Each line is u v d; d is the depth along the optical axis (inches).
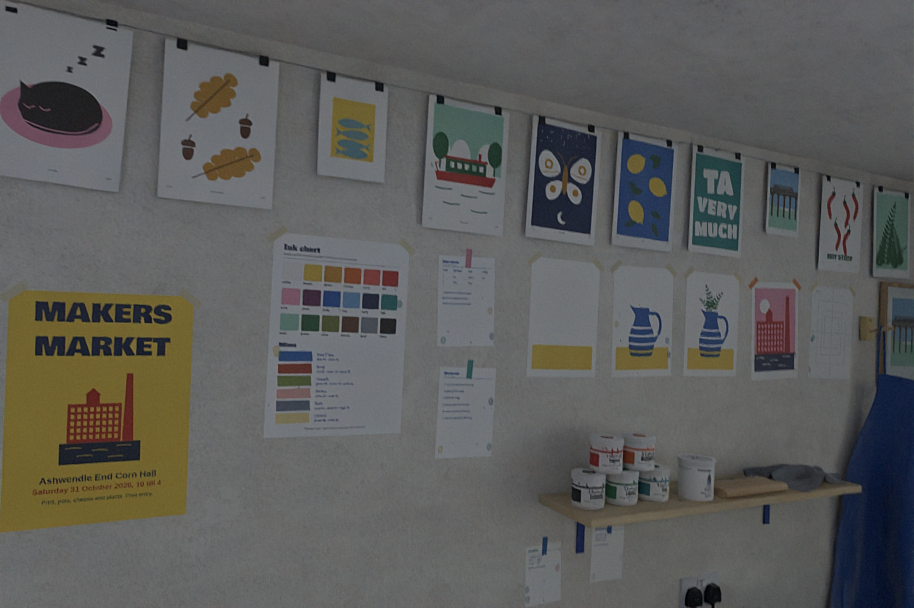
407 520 56.63
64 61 44.56
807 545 80.42
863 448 83.24
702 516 72.42
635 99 61.52
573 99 62.20
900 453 81.08
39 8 44.43
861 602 83.84
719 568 73.63
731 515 74.46
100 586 46.17
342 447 54.02
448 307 58.32
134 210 47.06
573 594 64.58
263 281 51.13
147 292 47.46
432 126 56.91
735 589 74.79
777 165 77.76
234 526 50.21
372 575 55.22
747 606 75.68
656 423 69.37
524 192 61.88
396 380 56.12
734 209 73.74
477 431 59.67
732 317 74.41
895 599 81.46
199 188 48.57
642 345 68.44
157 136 47.72
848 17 43.91
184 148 48.05
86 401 45.73
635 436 61.50
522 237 61.80
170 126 47.61
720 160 72.72
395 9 45.35
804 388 80.08
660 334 69.55
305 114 52.56
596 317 65.73
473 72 56.39
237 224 50.25
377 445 55.38
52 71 44.27
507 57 52.87
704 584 71.92
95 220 45.97
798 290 79.52
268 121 50.70
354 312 54.42
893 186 88.15
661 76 55.60
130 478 46.98
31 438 44.29
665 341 69.87
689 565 71.57
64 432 45.15
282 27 48.95
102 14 46.12
